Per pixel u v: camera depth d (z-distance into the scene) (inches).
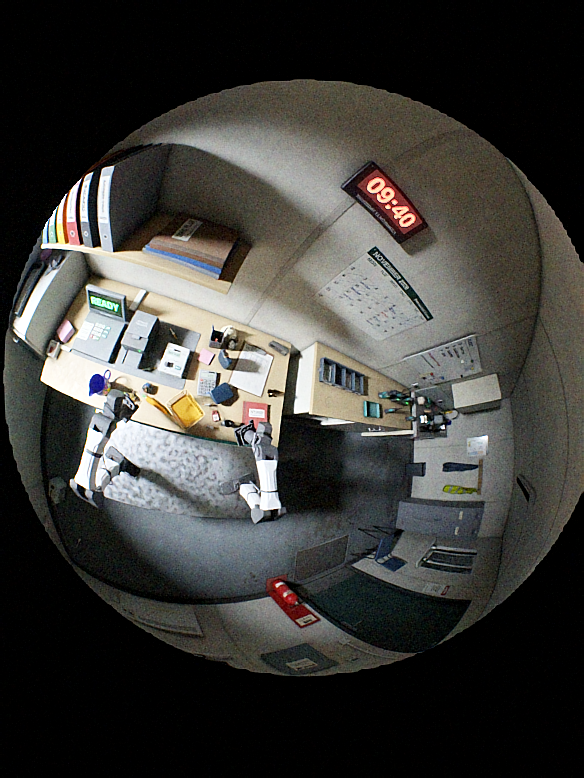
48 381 11.83
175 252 14.20
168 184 10.60
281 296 34.82
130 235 11.76
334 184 13.69
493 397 50.67
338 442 92.27
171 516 40.35
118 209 6.55
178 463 27.64
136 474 21.57
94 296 18.04
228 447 34.58
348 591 47.68
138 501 20.07
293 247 23.80
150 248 12.76
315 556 65.06
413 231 16.68
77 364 18.15
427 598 26.86
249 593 40.82
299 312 39.33
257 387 43.00
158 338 31.18
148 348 27.40
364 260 24.52
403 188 12.05
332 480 83.91
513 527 28.58
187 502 26.05
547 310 13.10
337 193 14.86
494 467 74.58
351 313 37.64
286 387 58.45
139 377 27.39
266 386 44.68
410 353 50.21
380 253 22.63
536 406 29.85
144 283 28.37
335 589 50.23
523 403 46.73
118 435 21.62
